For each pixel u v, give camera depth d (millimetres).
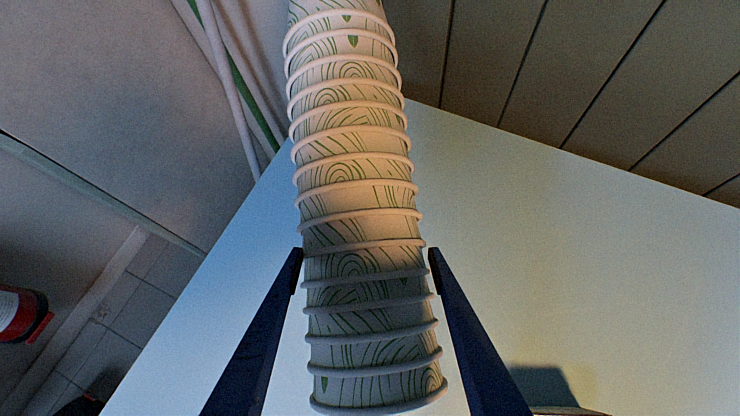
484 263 481
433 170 545
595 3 455
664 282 452
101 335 1401
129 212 938
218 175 1200
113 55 757
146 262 1510
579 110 604
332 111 215
